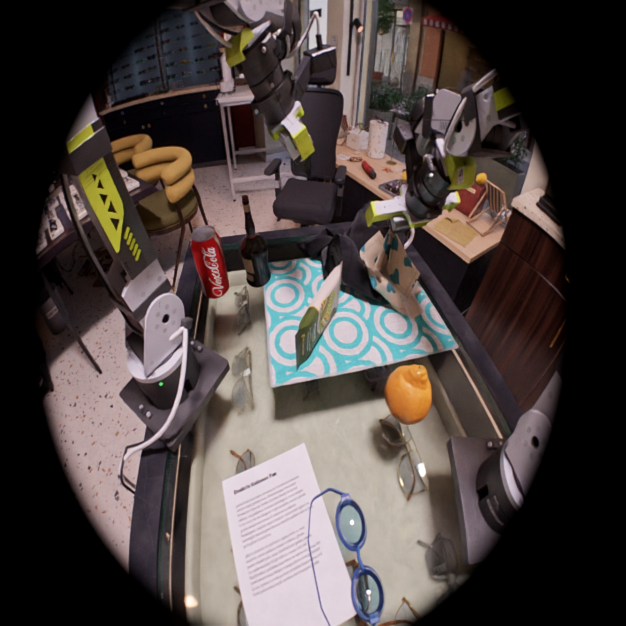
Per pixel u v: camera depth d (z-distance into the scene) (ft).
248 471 1.065
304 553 0.876
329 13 6.819
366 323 1.603
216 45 10.077
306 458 1.102
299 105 1.196
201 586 1.055
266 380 1.802
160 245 7.672
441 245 4.527
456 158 0.969
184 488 1.308
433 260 4.791
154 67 9.934
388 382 1.180
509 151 0.834
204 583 1.065
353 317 1.629
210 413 1.643
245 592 0.791
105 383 4.571
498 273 3.574
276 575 0.830
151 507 0.950
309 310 1.339
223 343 2.013
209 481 1.379
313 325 1.323
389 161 6.878
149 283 0.917
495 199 4.322
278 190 6.149
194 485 1.251
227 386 1.771
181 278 1.903
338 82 7.525
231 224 8.402
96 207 0.659
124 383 4.593
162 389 1.093
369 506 1.300
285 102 1.164
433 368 1.695
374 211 1.312
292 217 5.567
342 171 5.332
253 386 1.772
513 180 8.824
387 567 1.114
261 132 11.834
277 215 5.652
